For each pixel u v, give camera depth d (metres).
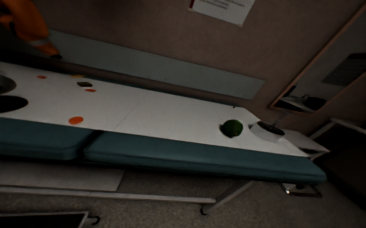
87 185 0.527
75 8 0.588
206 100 0.823
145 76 0.790
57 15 0.603
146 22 0.628
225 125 0.440
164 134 0.361
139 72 0.774
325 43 0.707
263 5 0.597
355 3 0.601
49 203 0.591
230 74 0.795
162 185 0.796
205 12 0.608
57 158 0.257
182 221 0.642
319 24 0.650
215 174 0.315
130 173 0.823
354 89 0.898
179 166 0.290
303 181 0.361
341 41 0.688
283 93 0.888
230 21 0.632
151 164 0.281
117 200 0.664
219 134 0.433
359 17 0.623
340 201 1.000
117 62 0.734
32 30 0.419
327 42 0.700
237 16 0.620
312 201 0.940
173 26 0.641
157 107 0.532
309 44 0.708
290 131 1.025
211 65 0.768
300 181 0.380
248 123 0.596
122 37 0.665
